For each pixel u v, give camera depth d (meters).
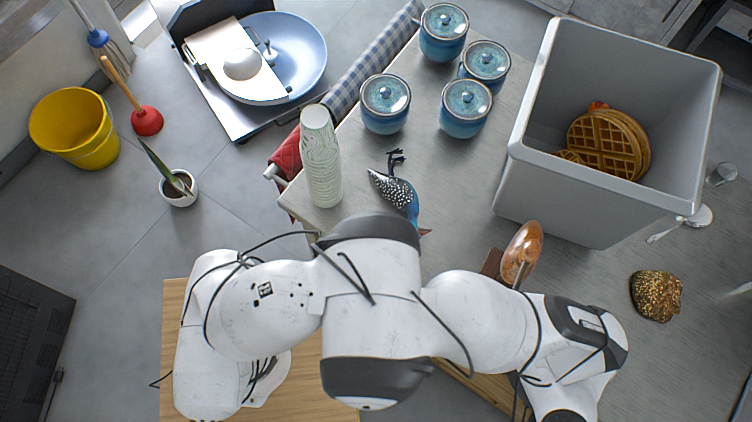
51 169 2.325
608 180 0.919
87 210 2.258
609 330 0.796
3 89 2.058
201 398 0.756
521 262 0.909
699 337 1.186
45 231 2.222
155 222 2.241
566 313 0.698
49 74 2.193
